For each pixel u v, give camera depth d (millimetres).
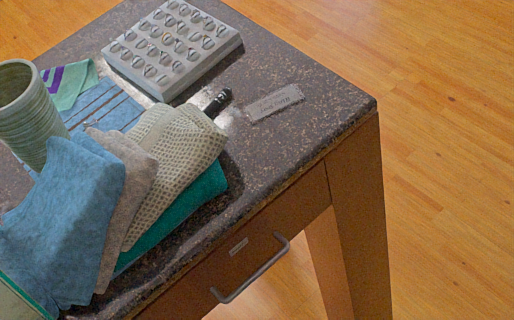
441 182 1877
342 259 1144
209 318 1754
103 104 1031
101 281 787
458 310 1615
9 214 850
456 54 2204
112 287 802
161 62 1027
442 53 2222
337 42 2380
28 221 819
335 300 1382
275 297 1751
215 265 861
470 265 1687
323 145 883
